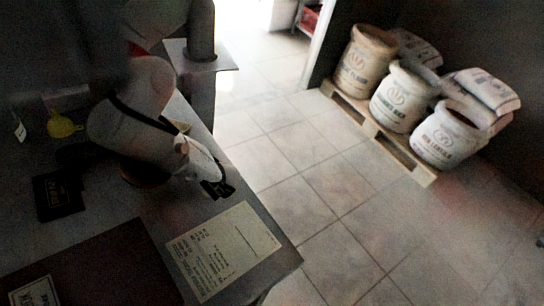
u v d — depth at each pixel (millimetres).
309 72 2540
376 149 2342
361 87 2370
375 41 2366
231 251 659
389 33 2476
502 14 2146
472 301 1677
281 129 2252
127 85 422
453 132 1936
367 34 2396
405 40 2443
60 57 112
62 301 516
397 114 2182
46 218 606
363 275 1636
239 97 2388
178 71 999
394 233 1861
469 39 2360
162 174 735
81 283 539
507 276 1837
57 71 115
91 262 565
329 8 2156
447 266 1790
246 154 2017
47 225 611
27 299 507
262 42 3029
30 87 113
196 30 982
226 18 3191
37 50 106
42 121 773
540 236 2008
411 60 2193
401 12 2706
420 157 2169
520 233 2095
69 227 618
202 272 617
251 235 694
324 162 2127
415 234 1892
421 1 2543
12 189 643
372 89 2388
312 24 3110
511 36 2148
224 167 650
